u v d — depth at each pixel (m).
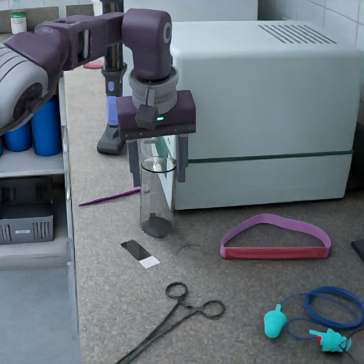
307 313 0.667
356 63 0.787
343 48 0.794
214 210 0.924
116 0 1.029
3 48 0.519
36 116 2.055
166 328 0.672
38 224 2.202
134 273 0.789
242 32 0.903
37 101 0.514
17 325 1.966
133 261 0.815
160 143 0.991
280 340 0.631
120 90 1.129
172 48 0.837
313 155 0.864
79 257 0.836
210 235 0.858
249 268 0.771
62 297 2.095
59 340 1.880
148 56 0.682
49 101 2.033
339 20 1.020
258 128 0.845
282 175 0.884
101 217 0.935
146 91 0.698
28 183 2.496
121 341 0.665
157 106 0.718
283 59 0.791
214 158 0.872
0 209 2.505
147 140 1.032
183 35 0.896
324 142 0.853
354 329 0.625
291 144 0.857
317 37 0.861
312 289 0.709
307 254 0.769
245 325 0.665
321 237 0.808
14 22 2.184
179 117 0.737
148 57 0.683
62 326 1.945
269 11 1.417
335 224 0.846
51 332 1.921
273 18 1.395
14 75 0.494
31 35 0.546
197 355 0.628
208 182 0.893
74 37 0.564
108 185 1.035
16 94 0.493
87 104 1.438
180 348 0.643
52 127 2.072
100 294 0.752
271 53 0.791
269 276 0.748
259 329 0.654
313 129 0.843
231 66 0.800
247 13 1.294
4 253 2.193
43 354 1.822
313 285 0.716
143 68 0.699
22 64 0.503
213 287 0.742
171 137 0.880
